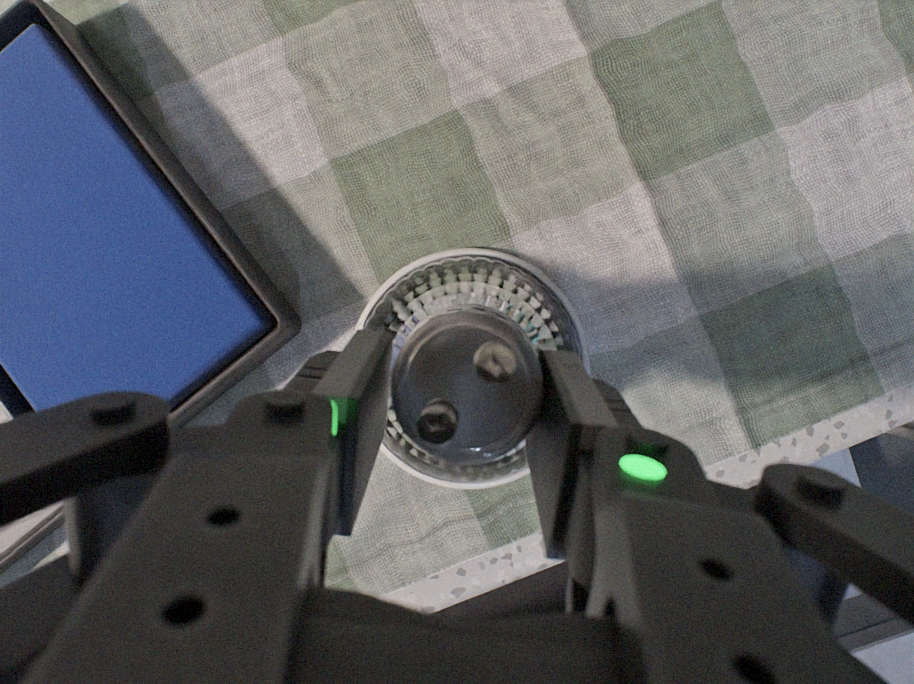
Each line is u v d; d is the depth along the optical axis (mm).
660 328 151
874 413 151
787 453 152
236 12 156
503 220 153
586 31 151
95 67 143
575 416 79
